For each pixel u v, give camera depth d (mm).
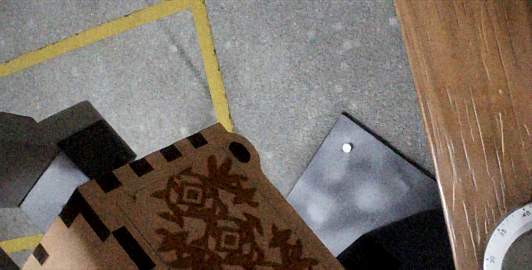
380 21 1288
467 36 404
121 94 1540
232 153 128
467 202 413
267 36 1383
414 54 419
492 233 388
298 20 1354
